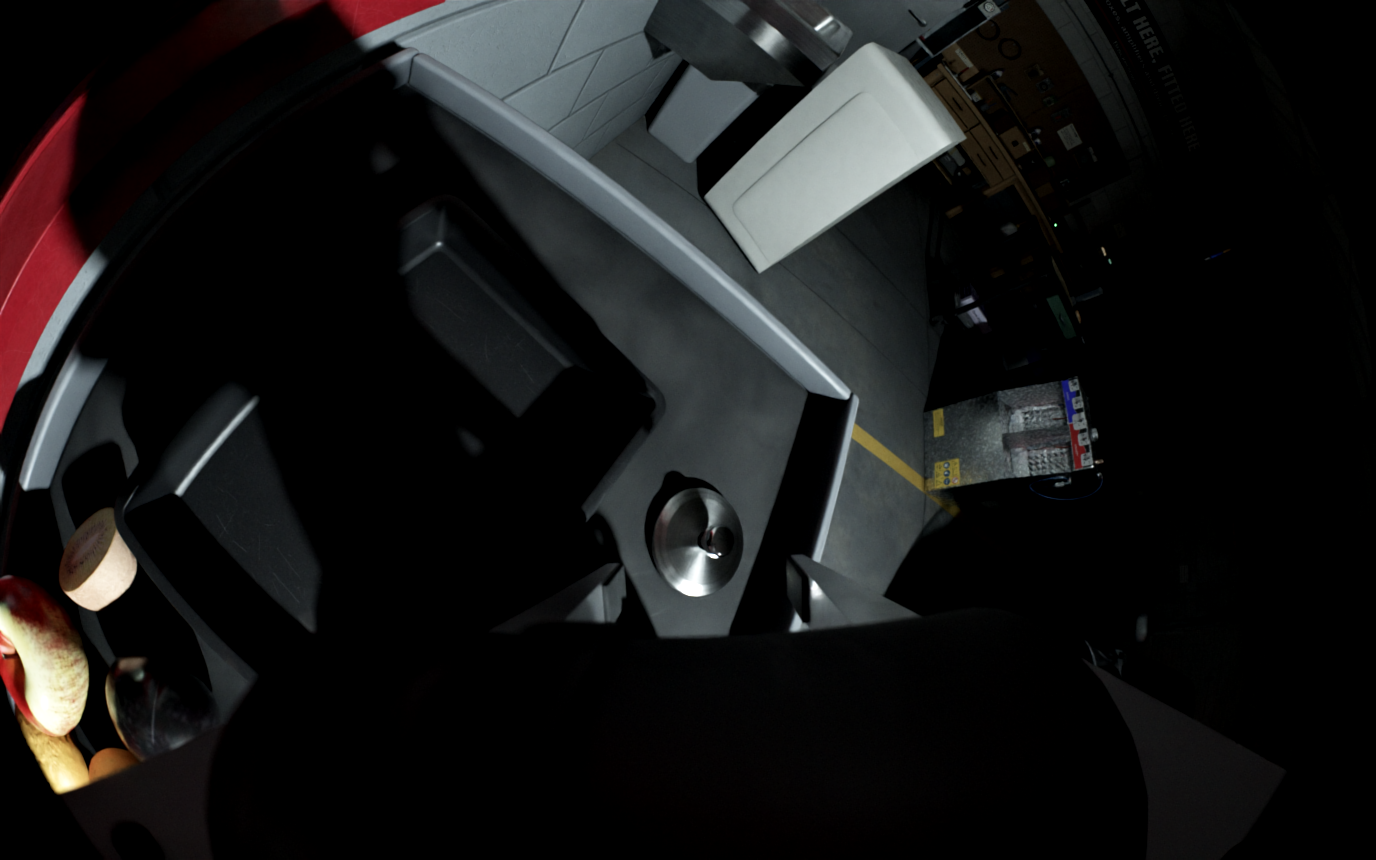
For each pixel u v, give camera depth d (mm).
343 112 194
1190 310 3104
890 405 1974
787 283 1759
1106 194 2797
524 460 222
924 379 2246
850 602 107
